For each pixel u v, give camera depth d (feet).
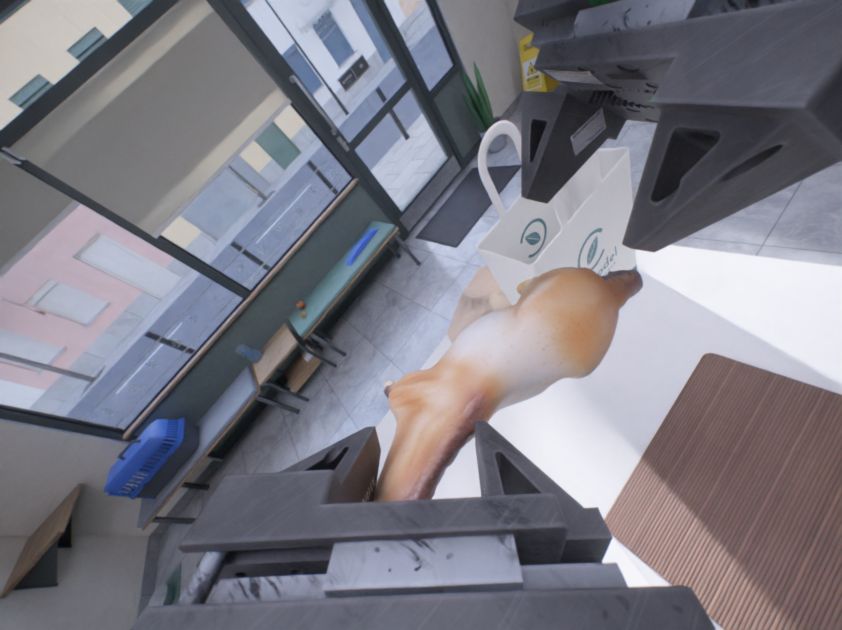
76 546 7.117
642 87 0.315
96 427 6.911
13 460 6.174
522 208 1.640
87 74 5.145
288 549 0.231
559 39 0.357
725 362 1.427
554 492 0.300
